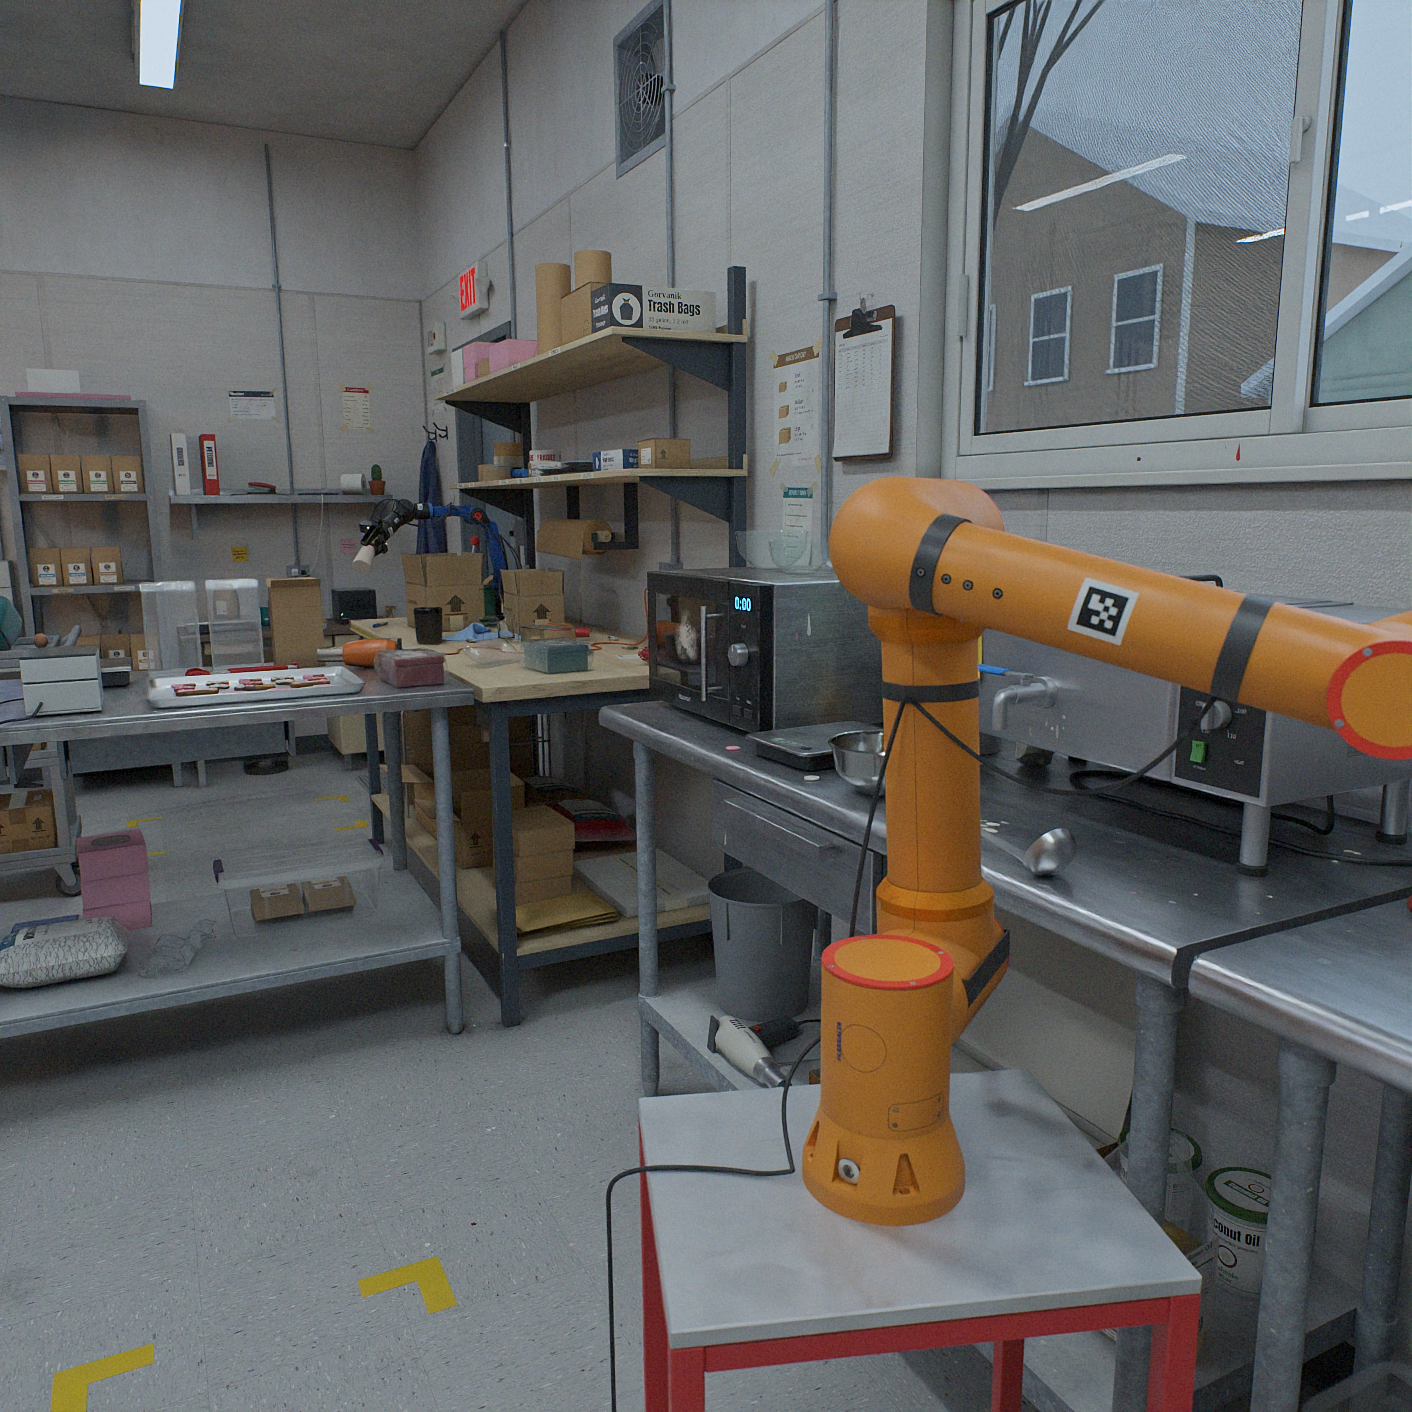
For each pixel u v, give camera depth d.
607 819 3.699
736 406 2.906
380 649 2.999
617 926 3.010
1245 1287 1.518
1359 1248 1.610
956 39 2.231
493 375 3.617
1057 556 0.844
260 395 5.761
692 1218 0.969
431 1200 2.164
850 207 2.489
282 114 5.354
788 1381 1.709
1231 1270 1.525
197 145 5.463
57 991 2.510
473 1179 2.231
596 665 3.036
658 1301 1.185
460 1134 2.392
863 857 1.050
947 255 2.311
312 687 2.547
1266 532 1.642
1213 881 1.263
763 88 2.769
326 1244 2.037
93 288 5.360
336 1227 2.085
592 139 3.756
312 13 4.268
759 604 1.975
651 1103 1.157
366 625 4.140
